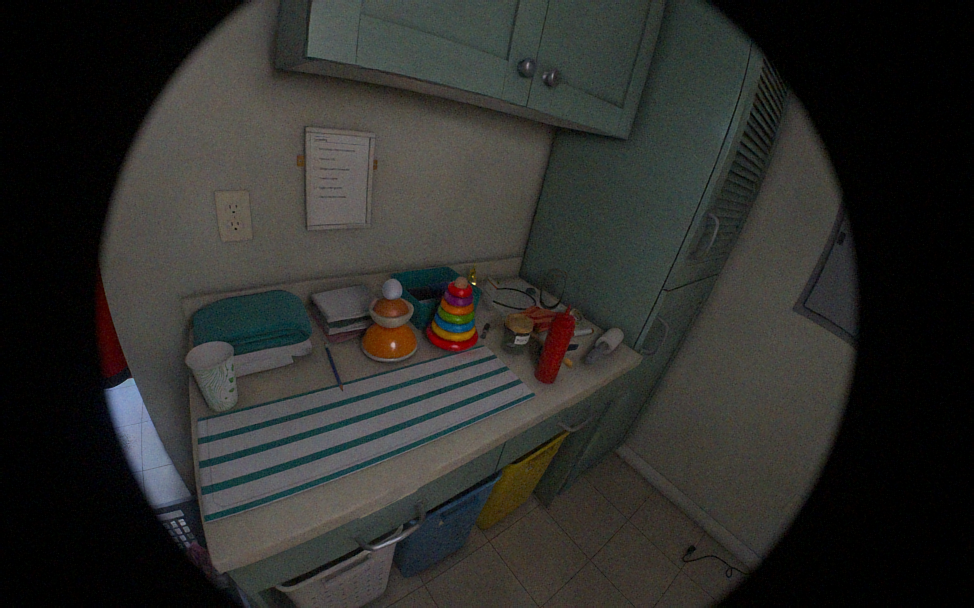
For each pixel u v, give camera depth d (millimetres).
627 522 1432
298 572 496
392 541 541
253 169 671
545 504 1447
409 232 990
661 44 796
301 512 445
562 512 1437
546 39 607
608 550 1305
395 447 571
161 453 1245
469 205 1074
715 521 1387
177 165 576
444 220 1044
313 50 407
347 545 543
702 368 1382
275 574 461
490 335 946
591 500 1512
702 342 1368
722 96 717
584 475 1515
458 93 637
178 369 758
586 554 1280
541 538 1318
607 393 1013
